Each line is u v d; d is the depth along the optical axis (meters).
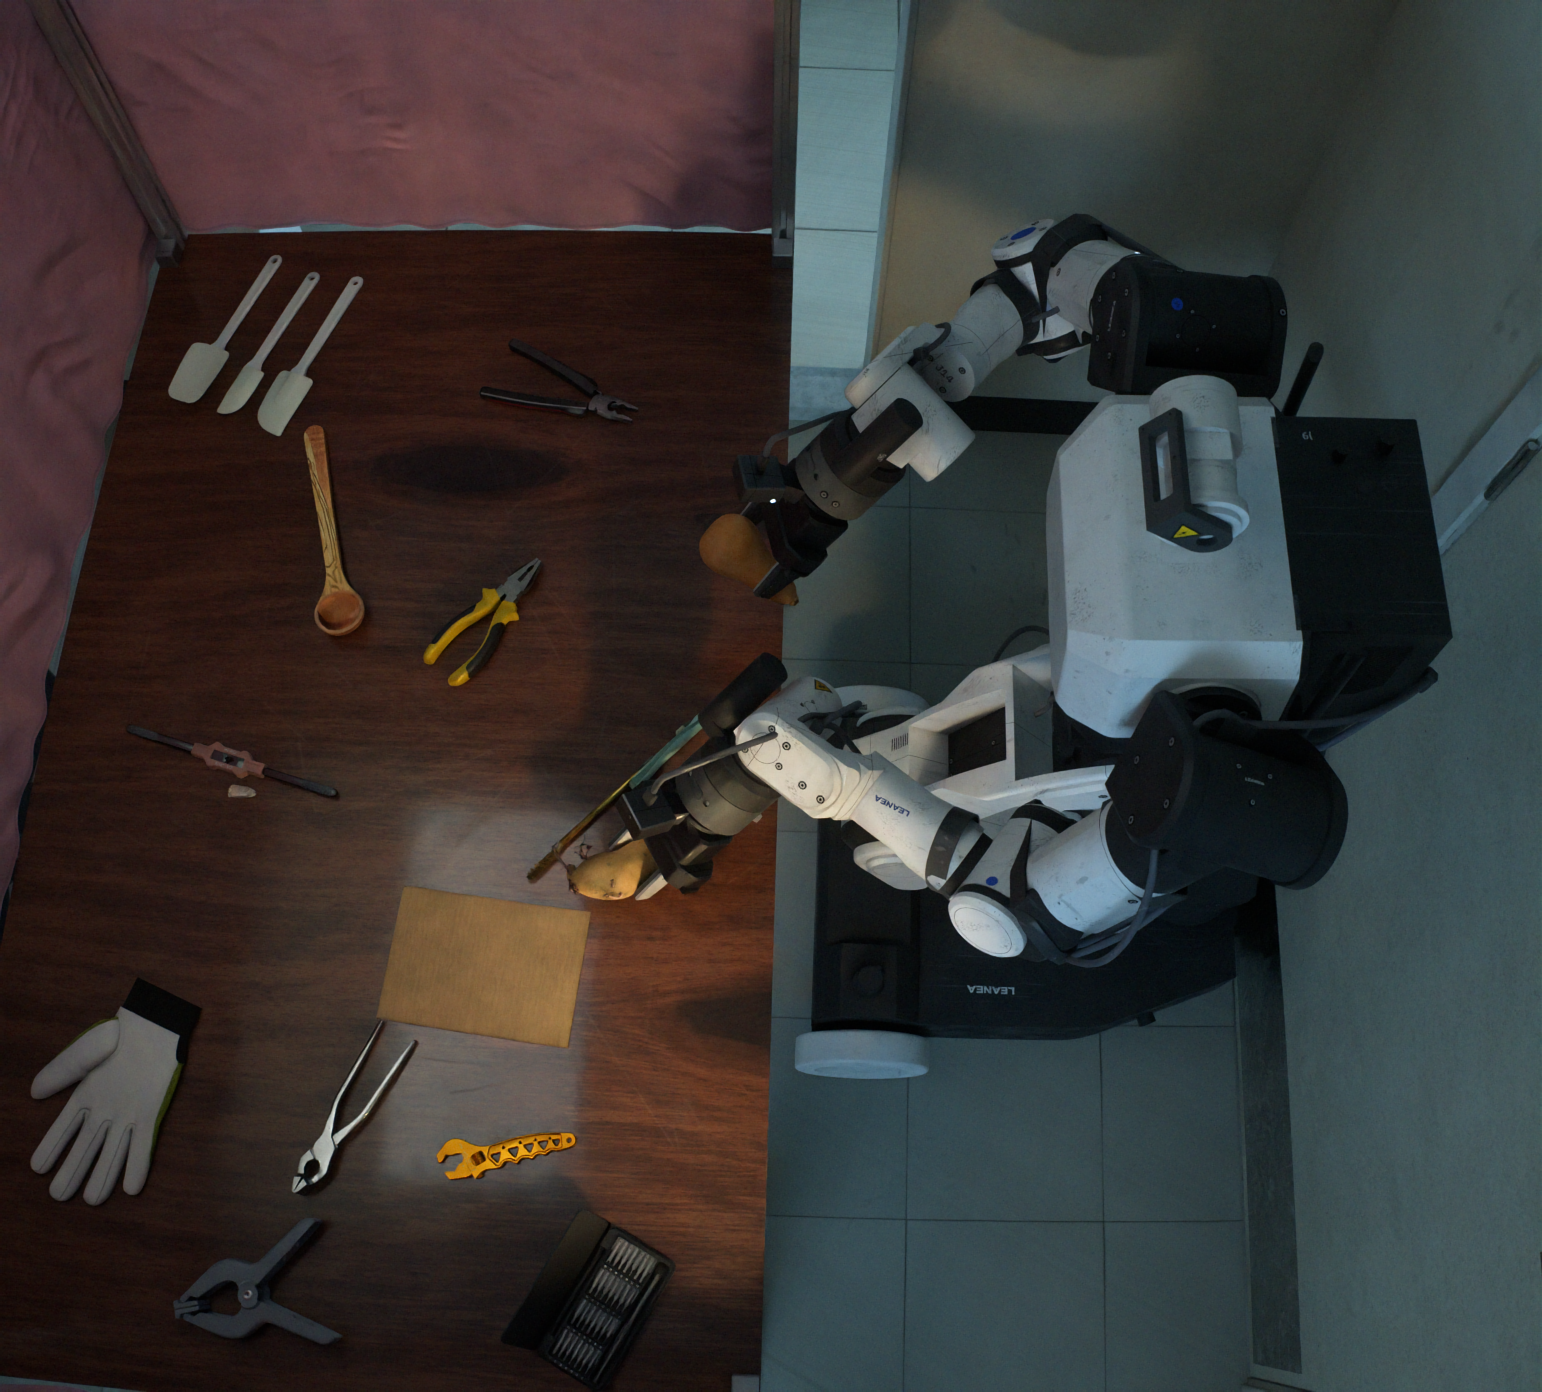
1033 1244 2.061
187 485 1.703
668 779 1.398
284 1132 1.421
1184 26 1.681
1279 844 1.006
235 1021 1.463
